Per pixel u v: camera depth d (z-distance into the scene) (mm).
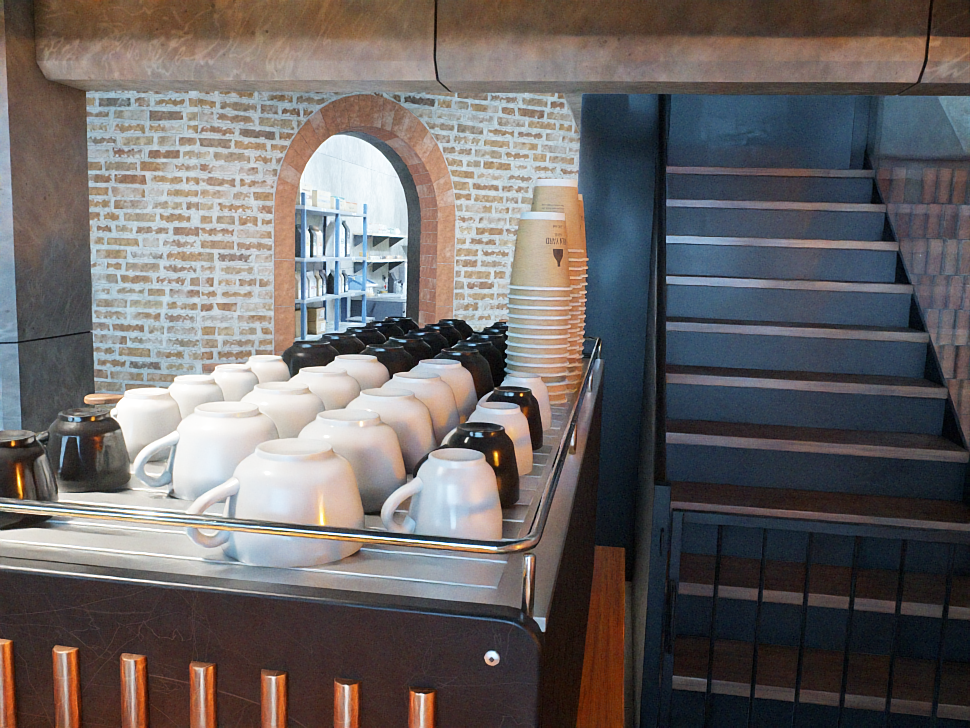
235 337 5154
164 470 624
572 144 5980
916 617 2543
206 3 2201
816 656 2549
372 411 645
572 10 2062
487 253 5804
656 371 2344
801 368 3468
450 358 1020
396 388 751
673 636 1962
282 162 5132
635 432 3929
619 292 3858
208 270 5029
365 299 9196
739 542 2847
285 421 712
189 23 2215
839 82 2030
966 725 2314
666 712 2027
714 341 3508
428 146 5515
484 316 5860
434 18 2118
